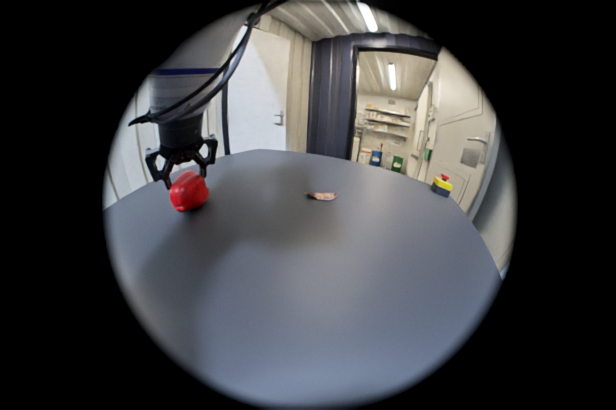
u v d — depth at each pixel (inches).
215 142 7.16
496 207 8.21
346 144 59.93
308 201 10.15
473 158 12.37
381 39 23.07
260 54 25.67
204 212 8.06
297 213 8.71
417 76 47.05
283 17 17.24
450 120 20.35
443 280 3.89
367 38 25.51
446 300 2.97
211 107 26.34
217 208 8.64
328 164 21.21
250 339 2.54
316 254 5.91
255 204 9.41
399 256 5.66
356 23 18.55
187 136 4.55
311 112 61.71
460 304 2.44
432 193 14.29
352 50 33.29
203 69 2.29
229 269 4.71
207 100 2.96
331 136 62.44
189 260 4.55
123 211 6.01
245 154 29.64
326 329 3.09
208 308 3.03
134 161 12.48
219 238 6.17
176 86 2.01
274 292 4.18
